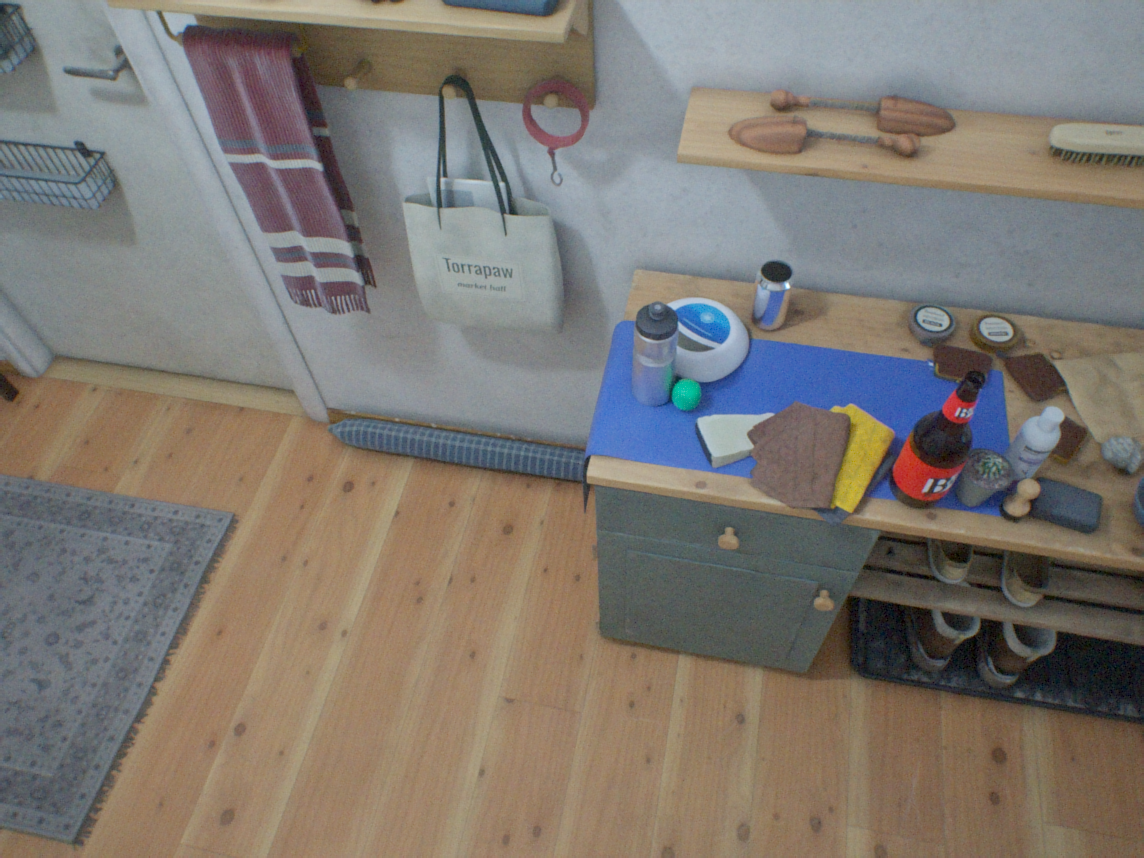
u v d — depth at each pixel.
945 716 1.887
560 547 2.161
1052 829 1.751
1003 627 1.802
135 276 2.172
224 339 2.319
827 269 1.602
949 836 1.751
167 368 2.502
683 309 1.551
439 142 1.454
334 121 1.559
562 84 1.342
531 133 1.408
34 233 2.114
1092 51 1.188
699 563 1.576
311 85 1.373
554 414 2.171
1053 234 1.439
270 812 1.829
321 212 1.554
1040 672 1.930
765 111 1.308
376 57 1.411
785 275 1.525
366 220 1.748
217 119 1.419
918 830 1.760
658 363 1.389
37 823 1.831
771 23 1.248
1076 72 1.215
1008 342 1.500
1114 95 1.231
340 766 1.877
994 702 1.900
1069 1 1.142
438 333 2.001
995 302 1.583
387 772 1.866
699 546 1.534
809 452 1.350
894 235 1.508
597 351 1.934
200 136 1.650
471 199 1.562
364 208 1.722
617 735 1.892
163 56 1.515
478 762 1.871
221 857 1.783
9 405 2.494
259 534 2.216
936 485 1.279
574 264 1.727
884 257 1.552
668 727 1.897
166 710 1.963
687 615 1.774
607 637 2.021
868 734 1.872
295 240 1.634
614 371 1.525
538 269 1.620
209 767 1.887
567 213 1.622
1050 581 1.611
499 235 1.574
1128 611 2.003
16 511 2.281
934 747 1.851
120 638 2.062
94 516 2.261
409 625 2.058
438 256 1.634
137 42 1.490
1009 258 1.497
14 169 1.928
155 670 2.015
